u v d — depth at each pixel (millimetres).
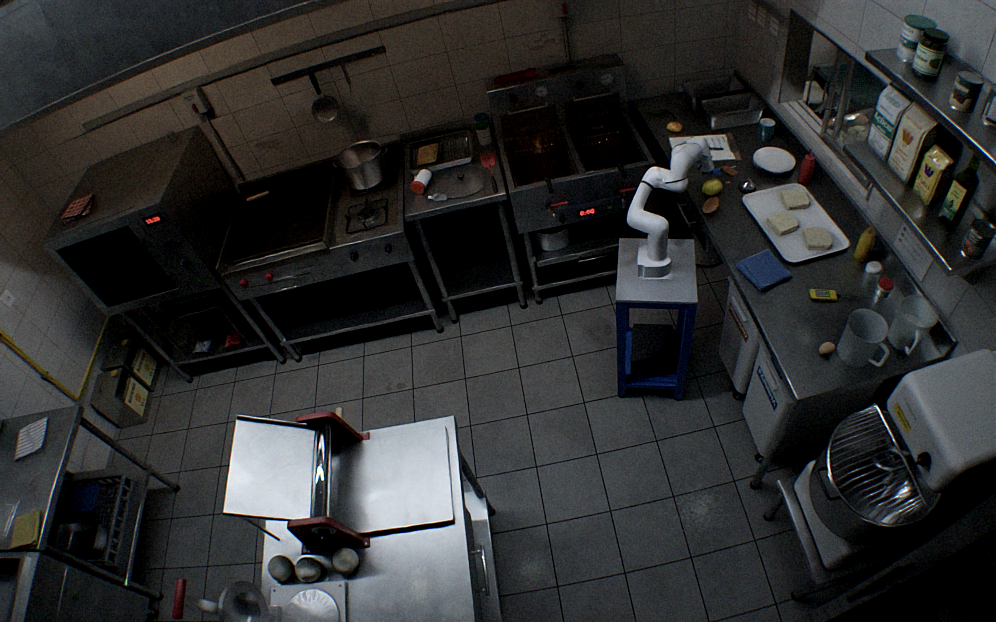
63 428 2195
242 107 2745
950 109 1196
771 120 2543
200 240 2629
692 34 2738
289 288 2788
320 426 1738
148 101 2582
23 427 2246
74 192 2635
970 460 1150
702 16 2661
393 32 2575
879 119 1575
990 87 1201
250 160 2997
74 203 2487
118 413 3160
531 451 2742
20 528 1847
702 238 2415
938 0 1311
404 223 2725
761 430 2314
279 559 1613
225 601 1349
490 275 3235
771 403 2133
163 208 2340
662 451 2609
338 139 2988
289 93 2734
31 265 2803
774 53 2440
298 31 2492
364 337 3424
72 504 2472
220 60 2526
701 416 2684
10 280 2618
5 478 2057
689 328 2301
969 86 1123
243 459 1617
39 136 2600
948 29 1313
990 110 1109
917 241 1738
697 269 3294
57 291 2998
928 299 1729
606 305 3247
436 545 1627
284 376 3336
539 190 2657
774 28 2344
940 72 1312
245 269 2708
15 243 2692
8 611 1620
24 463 2097
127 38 1520
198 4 1494
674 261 2323
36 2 1349
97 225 2335
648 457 2603
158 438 3187
